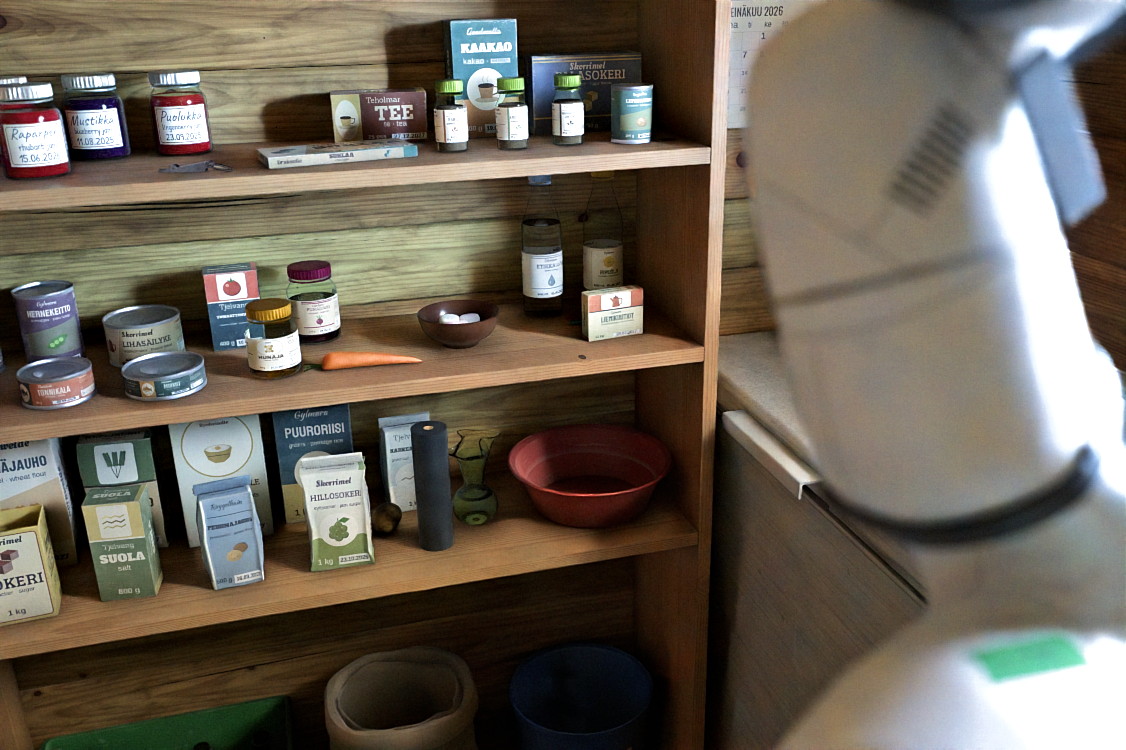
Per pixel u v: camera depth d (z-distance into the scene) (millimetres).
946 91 361
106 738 1768
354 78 1525
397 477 1656
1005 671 370
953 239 358
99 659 1734
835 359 384
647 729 1995
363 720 1860
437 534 1552
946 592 448
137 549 1432
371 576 1500
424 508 1538
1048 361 366
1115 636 393
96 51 1423
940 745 344
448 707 1871
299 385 1377
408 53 1533
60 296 1421
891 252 363
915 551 461
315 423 1602
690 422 1579
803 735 370
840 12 373
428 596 1864
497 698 1983
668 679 1831
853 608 1307
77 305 1531
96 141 1357
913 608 1170
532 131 1533
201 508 1427
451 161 1316
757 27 1659
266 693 1843
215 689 1813
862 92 364
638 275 1738
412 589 1497
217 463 1552
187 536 1578
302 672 1848
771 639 1564
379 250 1623
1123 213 1580
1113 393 391
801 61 376
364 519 1503
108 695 1762
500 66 1485
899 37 363
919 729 349
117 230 1510
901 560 1178
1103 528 389
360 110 1447
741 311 1835
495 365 1435
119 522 1414
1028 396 363
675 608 1749
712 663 1822
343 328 1603
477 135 1508
